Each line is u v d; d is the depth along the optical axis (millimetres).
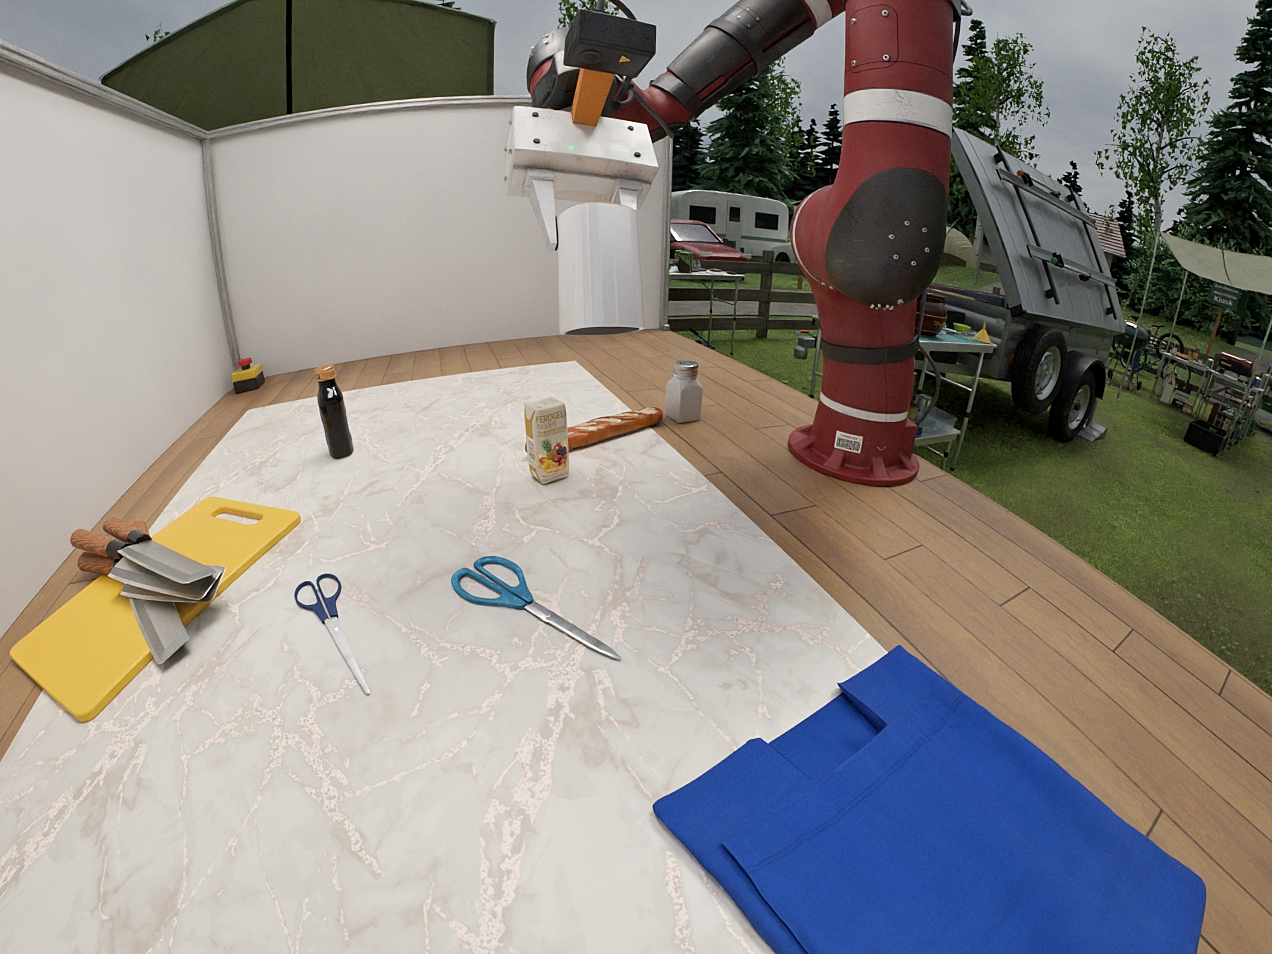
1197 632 1191
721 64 465
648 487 629
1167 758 235
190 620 374
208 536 486
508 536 530
